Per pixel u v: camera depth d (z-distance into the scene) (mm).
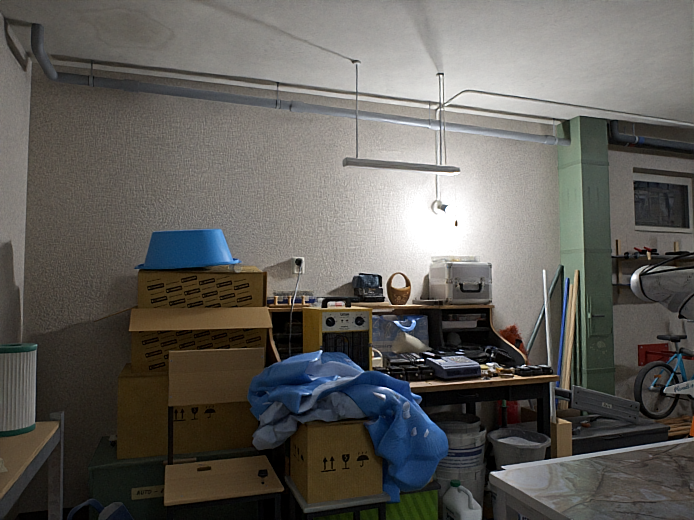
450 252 3314
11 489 876
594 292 3401
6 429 1142
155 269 2419
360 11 2139
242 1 2058
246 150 2923
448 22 2229
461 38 2374
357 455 1821
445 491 2478
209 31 2301
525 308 3479
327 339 2244
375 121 3192
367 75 2795
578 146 3444
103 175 2674
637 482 1031
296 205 3001
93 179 2657
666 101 3170
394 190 3209
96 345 2622
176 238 2370
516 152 3522
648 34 2321
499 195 3458
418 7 2108
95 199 2656
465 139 3395
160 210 2757
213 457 2310
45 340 2548
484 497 2674
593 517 877
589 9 2115
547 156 3606
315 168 3050
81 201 2634
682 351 3199
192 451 2336
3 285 2226
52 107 2611
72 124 2638
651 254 3653
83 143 2650
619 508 911
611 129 3544
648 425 3032
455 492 2369
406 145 3252
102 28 2262
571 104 3235
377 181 3175
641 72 2740
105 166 2679
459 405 3279
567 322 3435
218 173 2866
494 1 2061
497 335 2996
